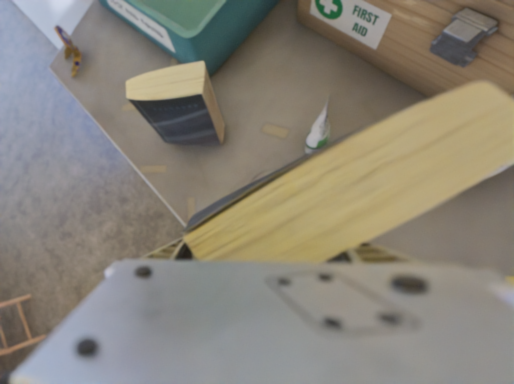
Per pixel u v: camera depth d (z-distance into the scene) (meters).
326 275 0.076
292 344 0.056
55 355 0.068
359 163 0.109
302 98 0.438
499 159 0.096
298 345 0.056
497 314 0.053
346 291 0.069
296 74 0.443
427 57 0.326
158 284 0.091
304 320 0.062
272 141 0.457
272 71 0.462
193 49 0.451
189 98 0.368
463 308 0.056
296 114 0.441
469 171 0.099
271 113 0.460
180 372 0.055
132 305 0.082
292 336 0.058
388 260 0.105
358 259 0.105
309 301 0.068
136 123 0.595
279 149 0.451
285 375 0.050
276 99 0.457
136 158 0.591
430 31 0.303
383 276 0.071
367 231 0.113
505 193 0.326
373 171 0.108
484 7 0.253
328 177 0.114
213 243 0.136
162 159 0.559
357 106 0.402
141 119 0.589
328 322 0.059
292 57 0.447
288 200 0.120
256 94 0.473
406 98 0.375
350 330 0.057
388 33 0.342
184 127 0.456
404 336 0.053
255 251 0.129
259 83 0.471
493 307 0.055
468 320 0.053
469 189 0.341
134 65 0.604
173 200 0.543
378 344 0.052
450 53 0.293
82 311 0.084
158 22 0.473
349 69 0.408
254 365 0.054
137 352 0.063
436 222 0.355
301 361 0.052
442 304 0.058
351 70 0.407
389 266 0.075
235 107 0.490
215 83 0.510
